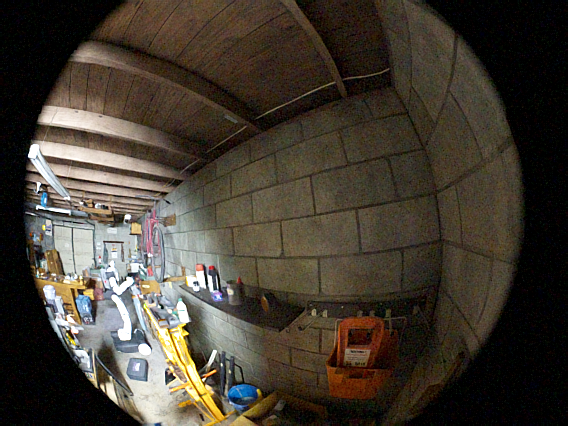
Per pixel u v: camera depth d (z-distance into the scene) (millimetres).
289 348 757
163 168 1493
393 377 329
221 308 765
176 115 865
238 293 842
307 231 793
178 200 1781
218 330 1171
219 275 1175
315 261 750
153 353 1191
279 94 854
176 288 1763
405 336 401
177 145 1092
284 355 764
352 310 586
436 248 415
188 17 244
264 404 555
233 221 1116
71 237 2336
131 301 2700
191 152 1204
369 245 610
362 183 654
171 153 1331
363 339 517
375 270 578
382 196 595
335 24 345
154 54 360
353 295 620
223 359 1047
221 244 1178
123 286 1197
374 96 609
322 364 612
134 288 1329
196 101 796
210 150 1379
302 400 541
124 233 4785
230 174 1191
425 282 420
